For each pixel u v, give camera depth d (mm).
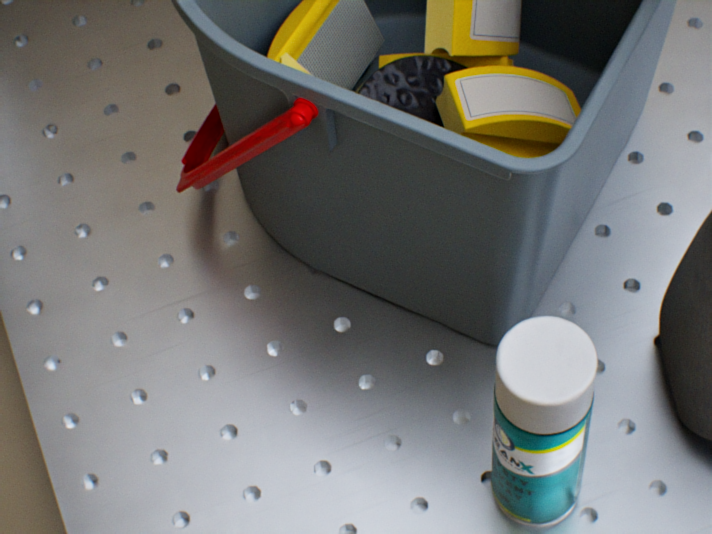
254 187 1198
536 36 1314
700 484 1127
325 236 1177
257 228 1258
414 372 1186
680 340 1106
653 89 1306
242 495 1143
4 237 1268
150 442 1168
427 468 1146
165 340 1211
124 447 1167
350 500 1136
